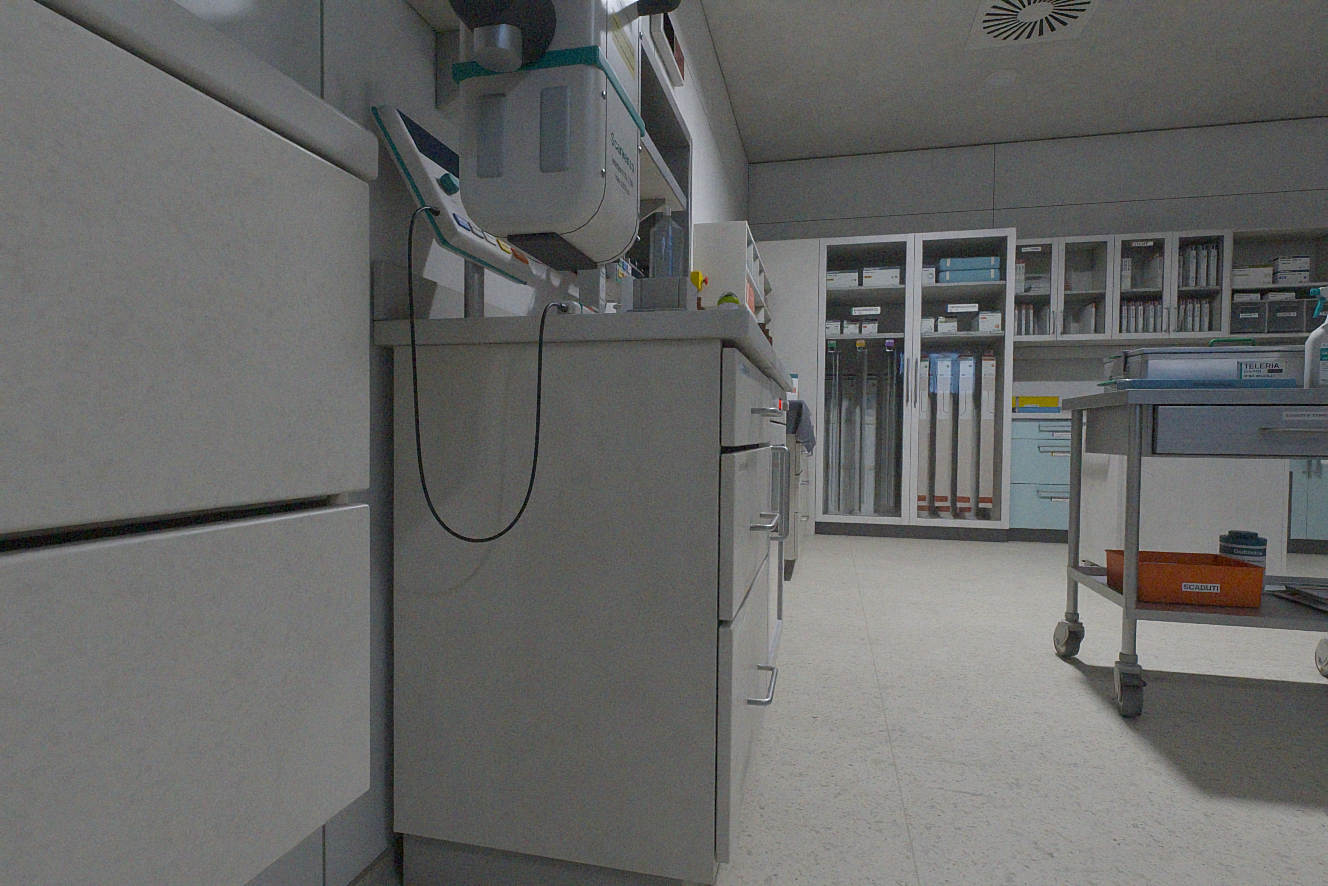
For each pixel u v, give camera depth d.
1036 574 3.600
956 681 2.015
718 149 4.144
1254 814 1.317
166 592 0.294
